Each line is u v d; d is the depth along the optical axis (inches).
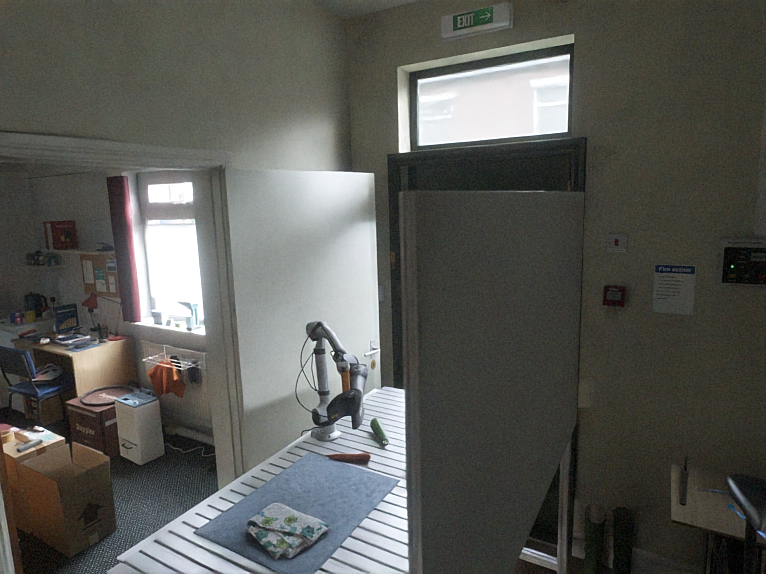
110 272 168.94
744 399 81.34
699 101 78.39
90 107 62.41
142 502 122.22
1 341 174.93
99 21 62.79
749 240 75.59
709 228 80.25
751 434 81.58
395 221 109.13
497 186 96.91
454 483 34.35
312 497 63.57
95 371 156.79
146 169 145.92
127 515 117.22
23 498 110.21
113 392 154.03
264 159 89.30
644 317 87.10
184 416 154.57
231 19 81.06
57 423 169.22
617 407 91.69
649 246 85.04
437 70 105.24
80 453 115.91
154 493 125.92
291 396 93.04
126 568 52.16
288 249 89.63
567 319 69.63
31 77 56.56
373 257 106.52
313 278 94.58
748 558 54.38
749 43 74.20
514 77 98.30
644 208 84.55
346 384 66.48
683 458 87.32
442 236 30.22
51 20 58.02
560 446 70.38
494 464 42.50
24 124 56.21
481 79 101.68
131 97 67.00
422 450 29.40
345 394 65.77
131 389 154.61
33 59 56.63
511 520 48.60
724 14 75.19
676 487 71.75
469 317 35.13
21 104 55.84
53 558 103.47
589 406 94.26
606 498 95.24
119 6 64.90
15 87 55.25
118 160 65.91
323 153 104.15
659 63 80.34
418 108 109.57
